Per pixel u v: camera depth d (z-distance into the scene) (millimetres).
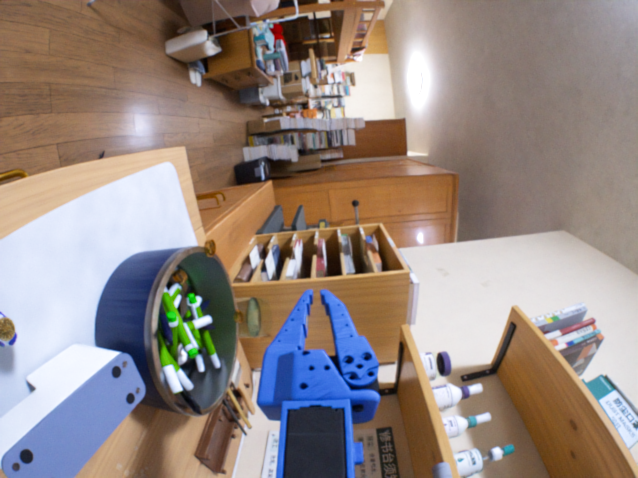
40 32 409
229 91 2509
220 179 2265
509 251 1177
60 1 428
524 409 409
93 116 812
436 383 591
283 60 2221
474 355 646
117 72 910
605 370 405
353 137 3259
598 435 182
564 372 311
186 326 266
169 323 236
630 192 701
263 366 134
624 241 774
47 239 158
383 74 4976
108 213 244
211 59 1813
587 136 943
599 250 972
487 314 793
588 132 926
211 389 312
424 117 3654
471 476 336
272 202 1241
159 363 195
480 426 439
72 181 191
